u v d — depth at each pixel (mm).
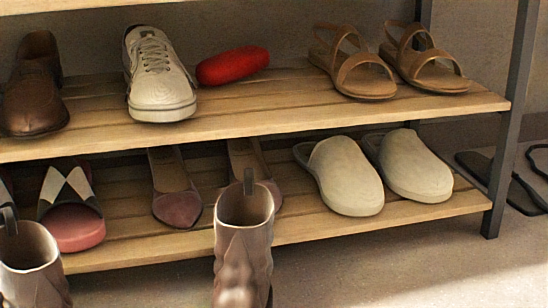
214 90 943
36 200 982
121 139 768
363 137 1189
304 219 948
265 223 733
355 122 857
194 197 952
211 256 983
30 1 651
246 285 735
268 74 1021
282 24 1132
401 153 1036
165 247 870
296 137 1237
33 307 648
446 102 916
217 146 1192
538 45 1327
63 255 842
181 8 1064
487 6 1245
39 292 639
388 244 1022
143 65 855
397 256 989
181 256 864
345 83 943
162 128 803
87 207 923
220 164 1119
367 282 925
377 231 1059
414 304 875
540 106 1402
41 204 876
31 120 743
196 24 1084
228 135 808
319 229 922
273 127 823
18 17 984
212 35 1102
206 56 1115
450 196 1020
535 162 1324
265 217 825
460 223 1084
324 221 944
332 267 960
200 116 852
